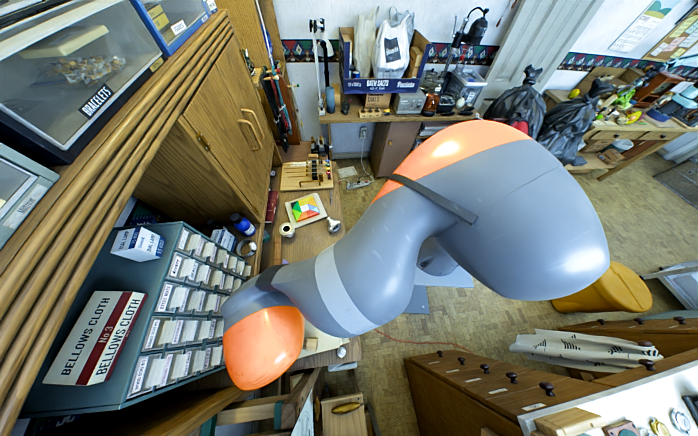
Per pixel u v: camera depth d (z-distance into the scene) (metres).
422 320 1.302
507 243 0.145
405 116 1.319
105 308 0.234
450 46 1.284
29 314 0.135
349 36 1.149
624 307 1.026
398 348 1.211
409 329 1.270
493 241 0.151
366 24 1.058
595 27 1.242
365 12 1.084
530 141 0.152
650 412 0.390
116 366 0.223
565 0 1.033
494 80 1.378
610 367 0.675
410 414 1.047
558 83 1.596
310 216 0.862
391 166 1.808
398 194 0.191
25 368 0.129
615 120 1.416
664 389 0.412
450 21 1.161
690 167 1.971
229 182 0.464
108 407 0.203
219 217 0.585
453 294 1.401
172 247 0.306
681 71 1.567
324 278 0.207
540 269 0.138
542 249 0.134
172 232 0.320
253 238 0.622
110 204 0.199
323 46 1.055
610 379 0.485
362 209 1.760
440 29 1.194
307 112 1.589
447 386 0.685
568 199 0.129
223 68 0.473
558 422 0.356
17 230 0.144
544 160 0.141
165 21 0.356
